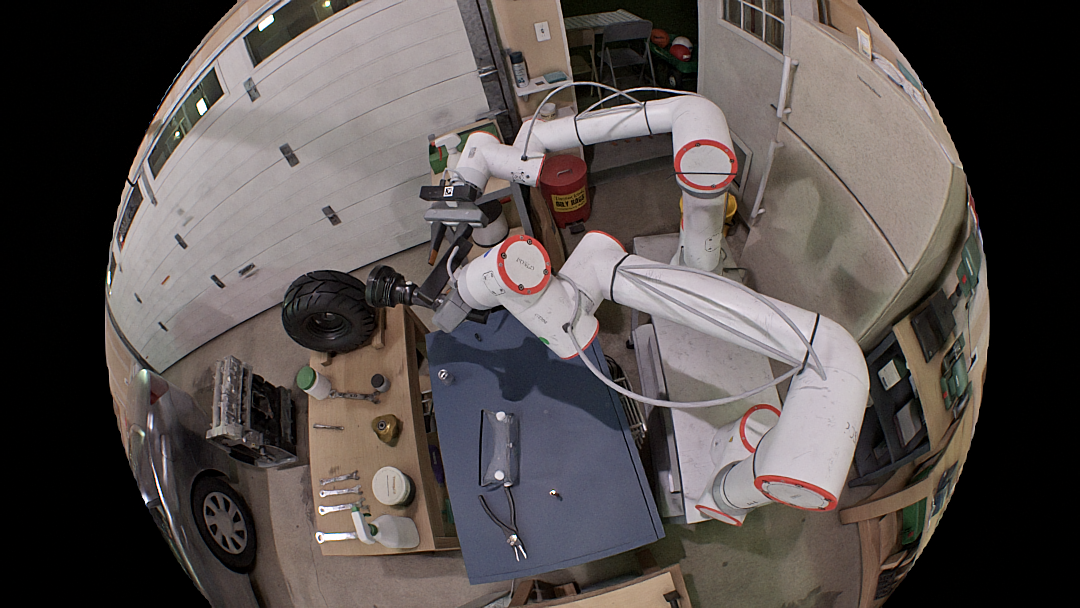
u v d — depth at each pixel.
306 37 1.157
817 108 0.806
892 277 0.739
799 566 1.224
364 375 1.265
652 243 1.263
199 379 2.411
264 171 1.686
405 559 1.572
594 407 0.918
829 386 0.342
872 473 1.145
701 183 0.650
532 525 0.796
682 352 1.056
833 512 1.313
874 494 1.108
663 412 1.466
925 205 0.503
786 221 1.231
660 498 1.386
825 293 1.114
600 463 0.847
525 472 0.863
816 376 0.363
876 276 0.816
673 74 2.992
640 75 3.118
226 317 2.469
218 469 1.567
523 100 1.946
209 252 1.914
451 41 1.495
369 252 2.500
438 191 0.741
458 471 0.886
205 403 2.262
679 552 1.427
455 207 0.776
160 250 1.601
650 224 2.367
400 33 1.368
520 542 0.768
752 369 0.990
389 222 2.346
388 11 1.237
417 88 1.664
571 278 0.559
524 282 0.497
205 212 1.660
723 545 1.397
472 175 0.777
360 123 1.717
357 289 1.168
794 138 0.994
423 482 1.056
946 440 0.764
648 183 2.560
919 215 0.545
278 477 1.868
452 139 1.283
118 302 1.427
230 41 0.806
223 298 2.303
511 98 1.811
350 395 1.226
